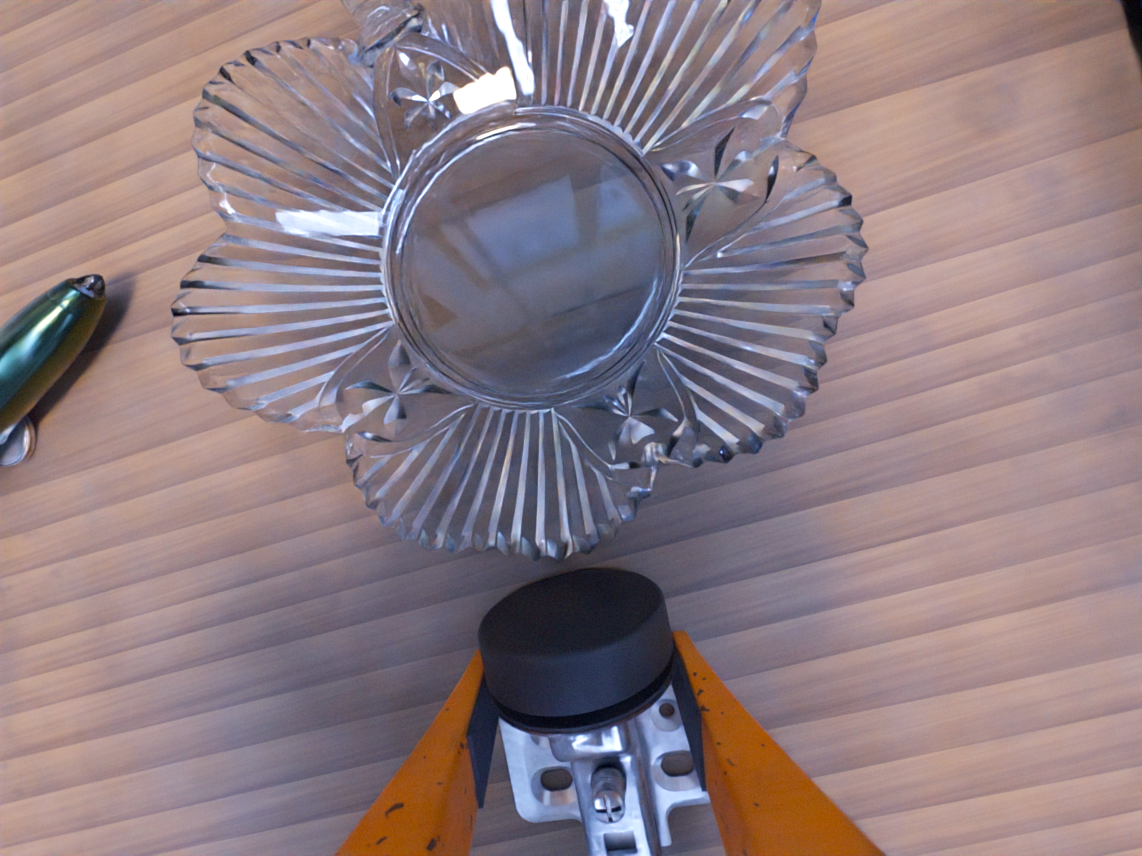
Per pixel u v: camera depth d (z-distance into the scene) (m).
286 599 0.141
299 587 0.141
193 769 0.145
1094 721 0.120
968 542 0.123
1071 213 0.119
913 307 0.123
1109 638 0.120
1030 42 0.120
